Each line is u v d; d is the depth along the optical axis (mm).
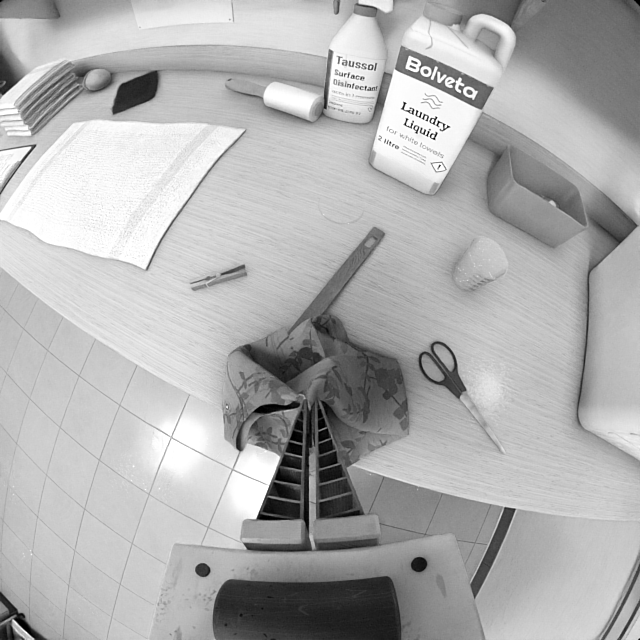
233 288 347
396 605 60
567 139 363
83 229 356
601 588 362
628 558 345
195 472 1066
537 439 313
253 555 90
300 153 423
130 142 418
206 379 313
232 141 419
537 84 308
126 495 995
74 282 335
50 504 907
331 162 421
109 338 317
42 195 377
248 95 474
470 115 261
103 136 425
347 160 425
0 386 1044
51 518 882
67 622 649
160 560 916
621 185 355
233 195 390
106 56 469
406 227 392
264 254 364
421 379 330
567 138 361
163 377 310
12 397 1041
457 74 224
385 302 355
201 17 376
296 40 413
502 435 314
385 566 83
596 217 448
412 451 304
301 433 166
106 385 1135
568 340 361
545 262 401
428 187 396
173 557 86
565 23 177
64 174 393
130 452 1059
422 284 367
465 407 322
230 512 1027
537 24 209
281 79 500
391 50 380
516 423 319
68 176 391
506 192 362
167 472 1052
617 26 116
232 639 53
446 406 322
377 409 290
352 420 251
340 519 107
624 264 298
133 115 452
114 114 455
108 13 339
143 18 369
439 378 331
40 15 241
